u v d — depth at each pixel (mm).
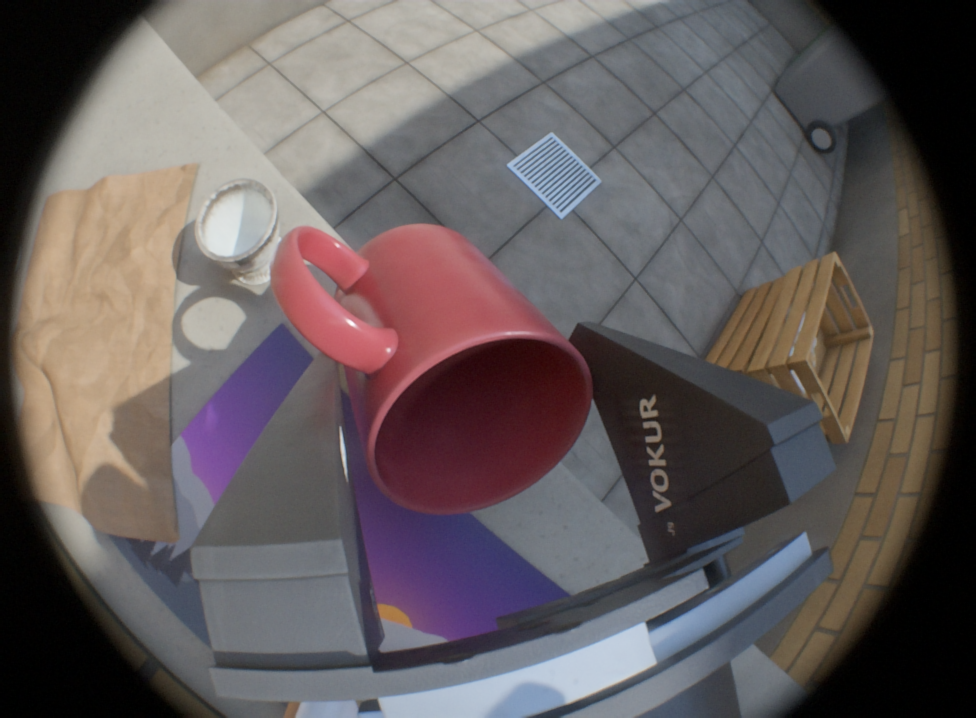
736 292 1247
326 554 53
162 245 225
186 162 243
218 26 783
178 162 241
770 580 63
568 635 51
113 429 195
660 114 1300
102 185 207
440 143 1051
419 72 1080
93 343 200
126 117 229
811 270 915
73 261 203
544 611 92
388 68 1054
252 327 243
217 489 219
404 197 1002
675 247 1195
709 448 98
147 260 220
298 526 56
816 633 512
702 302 1189
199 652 189
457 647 62
